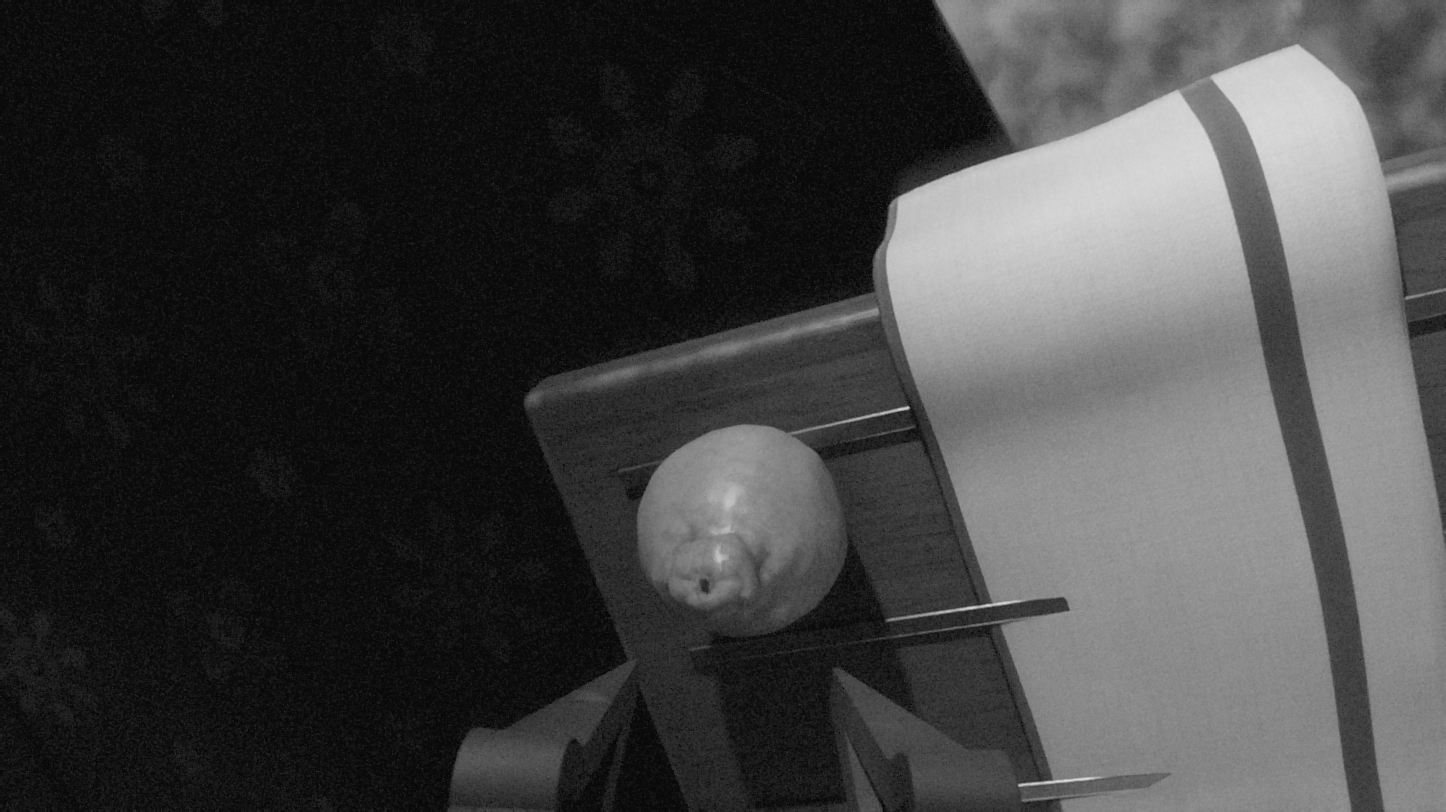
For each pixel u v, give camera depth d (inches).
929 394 13.90
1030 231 13.12
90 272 57.43
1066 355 13.25
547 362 52.70
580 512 16.39
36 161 45.17
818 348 14.38
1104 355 13.16
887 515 15.12
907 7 42.37
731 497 12.95
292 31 49.11
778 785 17.56
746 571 12.48
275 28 49.25
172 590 65.42
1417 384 12.68
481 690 62.39
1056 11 18.23
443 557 59.17
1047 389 13.57
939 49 42.70
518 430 54.69
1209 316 12.64
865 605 15.80
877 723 9.08
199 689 68.39
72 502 64.65
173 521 63.11
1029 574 14.84
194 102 51.80
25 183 45.82
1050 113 18.90
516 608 59.34
